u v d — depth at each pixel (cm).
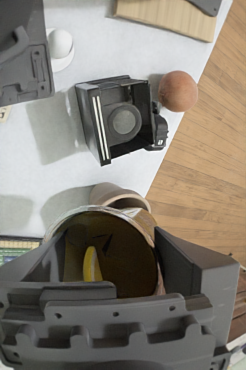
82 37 29.9
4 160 34.2
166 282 13.7
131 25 31.4
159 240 15.1
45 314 6.7
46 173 38.7
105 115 27.7
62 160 38.6
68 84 32.6
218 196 164.8
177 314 7.1
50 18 26.6
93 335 6.9
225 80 116.7
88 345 6.4
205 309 7.2
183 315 7.2
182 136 124.1
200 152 135.5
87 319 6.9
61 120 35.0
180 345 6.7
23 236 42.6
